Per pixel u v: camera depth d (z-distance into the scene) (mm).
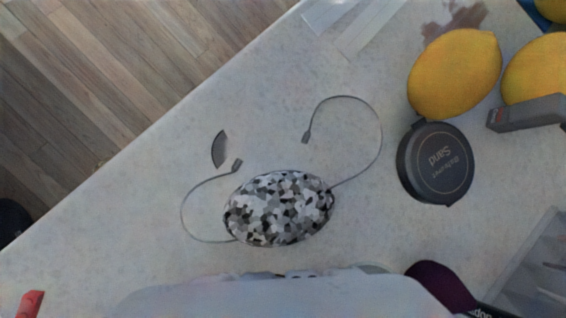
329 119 256
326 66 259
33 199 824
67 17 884
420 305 71
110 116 893
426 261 247
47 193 834
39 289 191
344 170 255
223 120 231
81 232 200
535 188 313
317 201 218
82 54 886
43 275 192
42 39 862
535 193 312
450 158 266
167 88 944
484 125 301
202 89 229
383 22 277
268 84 243
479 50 220
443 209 279
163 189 215
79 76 879
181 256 215
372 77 271
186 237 217
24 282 189
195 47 978
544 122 259
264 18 1051
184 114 224
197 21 987
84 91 880
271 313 70
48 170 839
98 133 880
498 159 303
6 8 845
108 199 205
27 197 821
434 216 276
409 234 267
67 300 194
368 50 272
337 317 67
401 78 279
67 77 871
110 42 910
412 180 254
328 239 246
